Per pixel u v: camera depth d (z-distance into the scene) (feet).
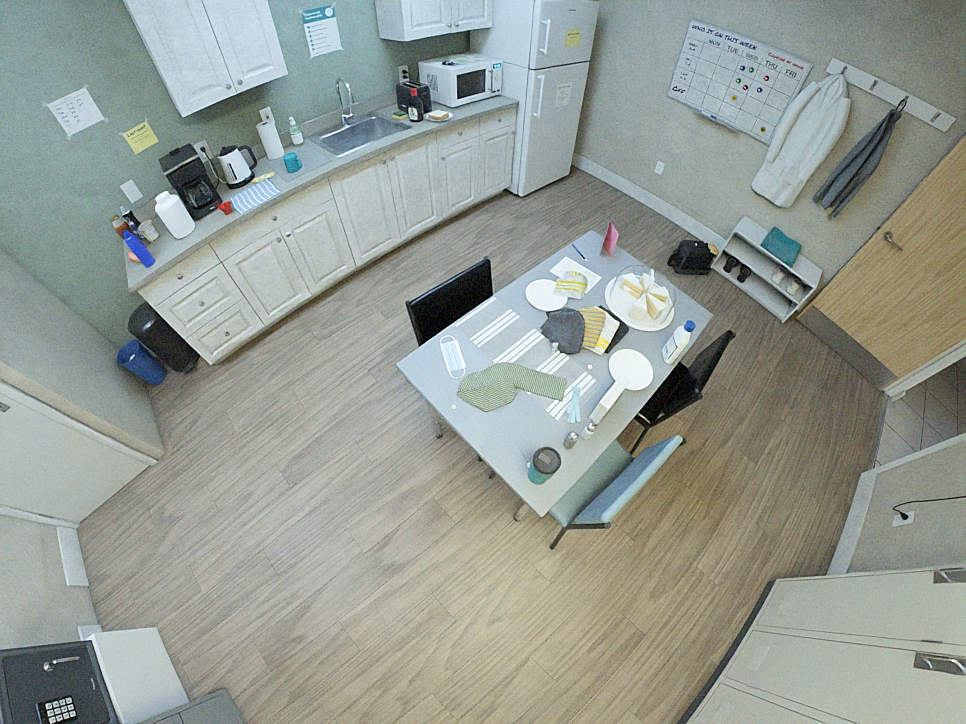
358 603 4.944
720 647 4.432
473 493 5.949
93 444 4.633
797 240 7.336
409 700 4.189
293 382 7.009
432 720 4.039
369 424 6.575
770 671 3.294
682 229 9.860
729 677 3.806
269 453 6.204
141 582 4.711
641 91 8.126
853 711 2.034
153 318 5.876
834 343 7.475
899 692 1.813
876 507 4.816
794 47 4.882
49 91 3.103
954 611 1.861
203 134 5.297
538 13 5.873
